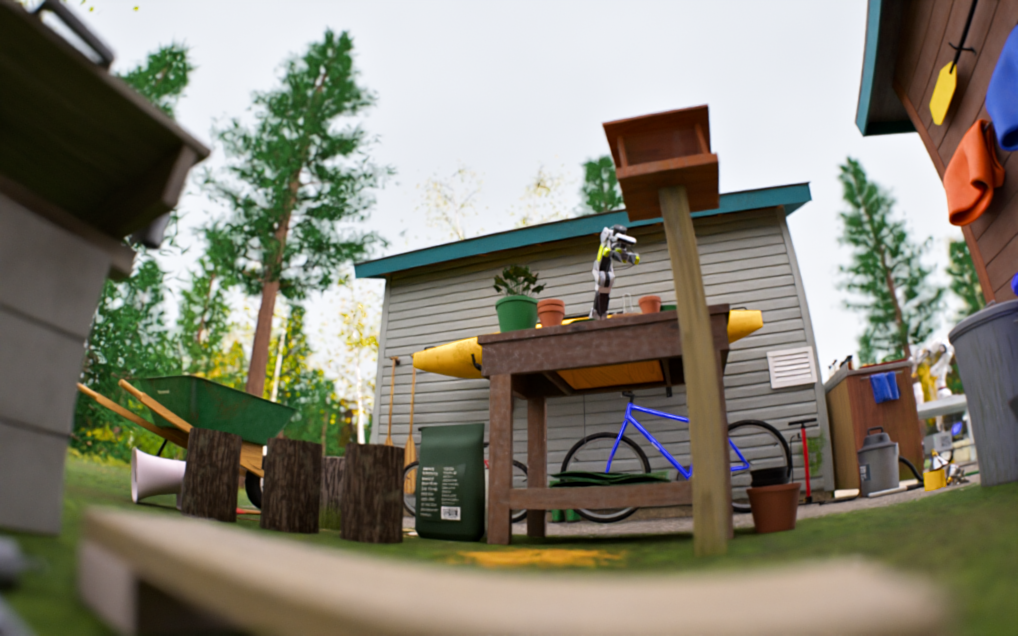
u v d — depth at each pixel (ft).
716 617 0.677
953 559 1.469
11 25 1.448
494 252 17.156
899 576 1.540
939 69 5.195
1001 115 3.519
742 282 12.686
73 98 2.085
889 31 6.110
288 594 0.866
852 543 2.805
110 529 1.207
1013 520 1.683
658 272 13.862
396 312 17.263
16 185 2.074
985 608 0.792
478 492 6.283
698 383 4.166
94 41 1.831
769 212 12.919
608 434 11.063
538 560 4.112
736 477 11.084
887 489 7.346
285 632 0.837
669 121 4.924
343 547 4.463
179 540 1.194
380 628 0.767
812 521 5.171
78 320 2.382
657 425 12.414
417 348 16.337
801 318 11.650
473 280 16.365
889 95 7.331
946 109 5.172
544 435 7.627
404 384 16.114
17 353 1.962
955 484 5.332
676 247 4.679
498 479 6.055
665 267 13.784
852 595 0.618
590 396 13.451
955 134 5.340
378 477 5.466
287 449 5.687
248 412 8.291
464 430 6.779
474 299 16.126
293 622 0.838
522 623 0.745
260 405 8.513
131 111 2.301
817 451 10.387
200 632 1.221
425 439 7.014
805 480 9.710
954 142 5.441
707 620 0.667
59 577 1.295
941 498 4.157
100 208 3.126
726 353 5.593
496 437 6.264
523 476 13.465
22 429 1.933
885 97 7.409
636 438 12.530
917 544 2.088
